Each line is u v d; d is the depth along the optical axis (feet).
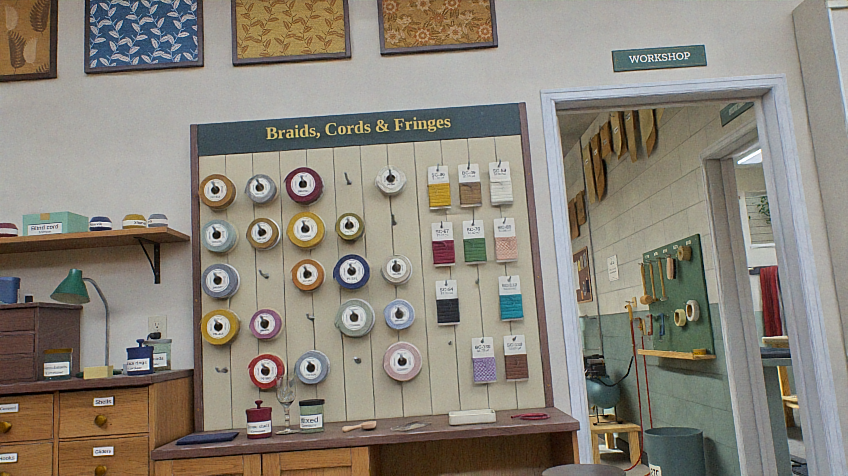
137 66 8.606
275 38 8.670
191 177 8.224
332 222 8.160
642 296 15.630
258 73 8.666
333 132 8.313
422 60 8.683
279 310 8.005
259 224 7.824
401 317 7.986
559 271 8.224
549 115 8.532
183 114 8.589
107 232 7.588
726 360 11.935
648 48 8.667
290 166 8.266
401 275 7.833
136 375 6.933
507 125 8.318
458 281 8.047
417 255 8.095
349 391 7.861
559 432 7.306
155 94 8.630
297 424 7.812
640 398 17.139
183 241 8.318
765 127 8.795
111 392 6.875
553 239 8.329
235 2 8.734
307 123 8.331
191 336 8.171
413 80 8.644
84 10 8.728
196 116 8.584
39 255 8.327
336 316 7.784
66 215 7.715
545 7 8.784
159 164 8.493
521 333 7.952
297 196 7.973
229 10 8.797
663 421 15.544
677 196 13.789
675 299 14.123
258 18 8.712
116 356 8.140
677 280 13.940
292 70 8.671
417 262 8.083
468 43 8.633
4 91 8.645
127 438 6.807
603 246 19.645
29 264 8.311
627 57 8.648
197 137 8.307
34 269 8.301
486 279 8.049
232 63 8.612
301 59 8.622
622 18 8.757
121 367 8.120
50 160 8.507
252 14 8.721
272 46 8.654
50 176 8.476
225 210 8.187
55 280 8.280
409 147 8.295
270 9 8.730
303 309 8.005
